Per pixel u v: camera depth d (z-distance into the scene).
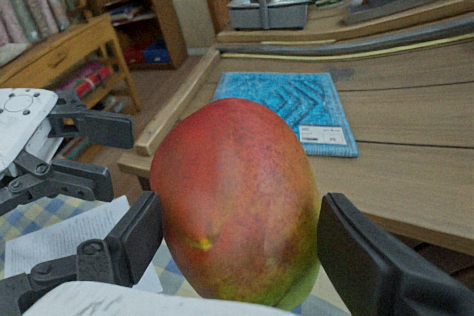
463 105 0.336
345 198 0.078
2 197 0.163
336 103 0.400
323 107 0.406
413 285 0.053
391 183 0.272
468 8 0.536
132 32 3.230
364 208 0.259
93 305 0.056
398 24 0.574
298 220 0.089
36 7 1.832
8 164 0.173
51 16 1.994
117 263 0.091
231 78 0.617
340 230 0.070
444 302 0.052
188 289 0.303
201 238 0.100
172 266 0.343
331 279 0.077
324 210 0.084
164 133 0.537
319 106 0.413
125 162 0.524
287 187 0.095
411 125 0.329
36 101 0.216
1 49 1.500
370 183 0.279
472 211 0.239
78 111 0.213
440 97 0.356
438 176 0.268
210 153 0.115
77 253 0.090
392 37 0.494
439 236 0.235
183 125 0.144
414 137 0.313
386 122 0.345
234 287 0.085
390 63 0.459
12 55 1.557
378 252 0.058
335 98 0.412
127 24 3.161
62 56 1.603
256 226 0.090
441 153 0.288
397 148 0.306
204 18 2.587
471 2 0.531
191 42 2.901
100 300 0.057
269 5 0.753
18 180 0.170
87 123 0.210
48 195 0.182
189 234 0.106
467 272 0.269
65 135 0.230
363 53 0.515
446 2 0.544
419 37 0.477
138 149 0.516
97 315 0.052
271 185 0.096
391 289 0.056
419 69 0.419
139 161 0.512
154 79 2.775
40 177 0.168
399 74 0.424
